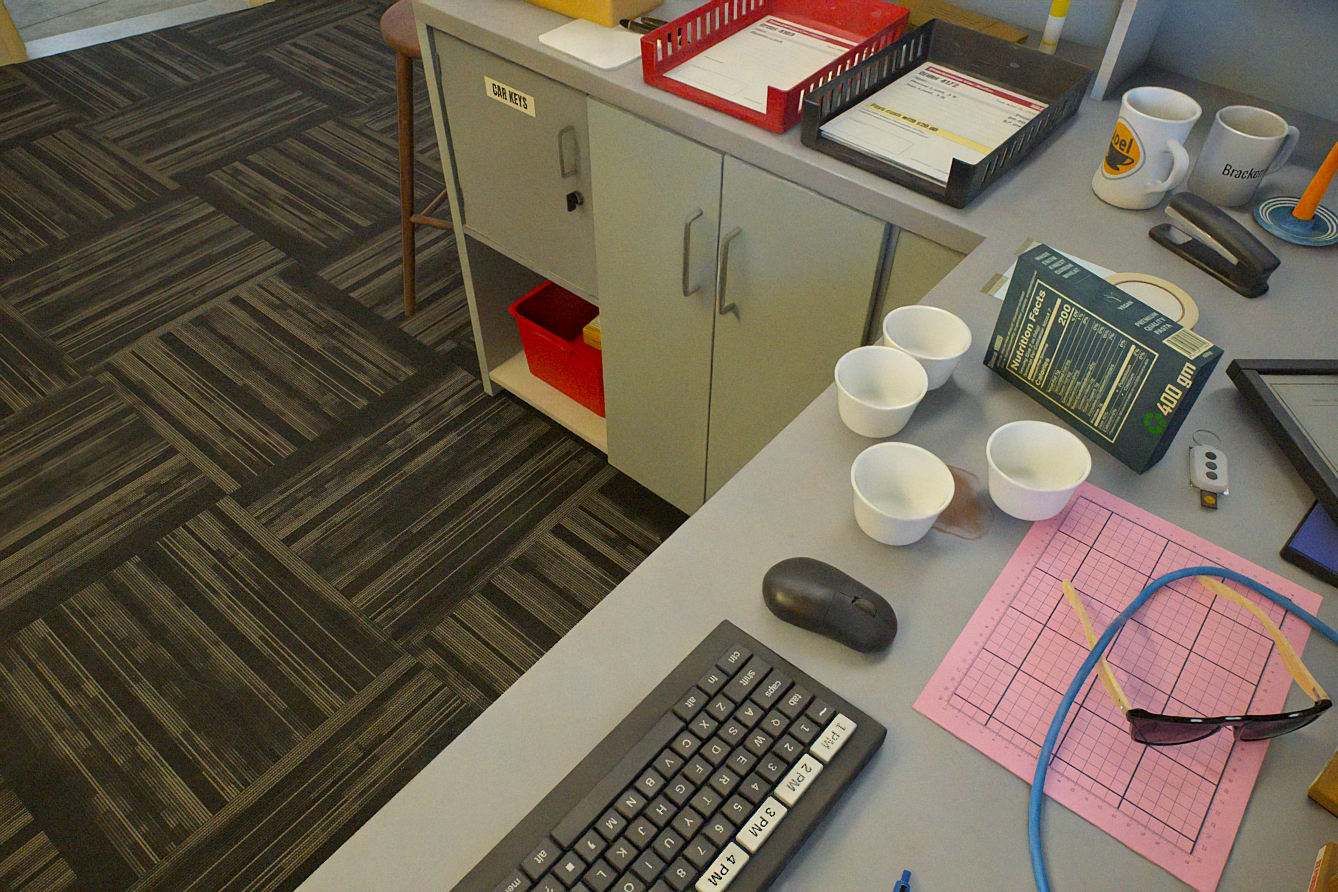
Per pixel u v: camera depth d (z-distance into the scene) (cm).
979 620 75.9
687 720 68.1
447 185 188.9
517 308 211.9
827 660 73.5
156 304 252.4
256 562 195.2
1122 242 112.9
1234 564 80.0
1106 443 88.8
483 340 216.8
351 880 61.9
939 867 62.9
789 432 90.4
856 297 132.5
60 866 153.4
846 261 129.9
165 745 167.7
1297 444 85.2
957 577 79.1
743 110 133.1
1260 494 85.9
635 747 66.6
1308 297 106.0
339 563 195.3
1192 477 85.8
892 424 86.8
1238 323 102.7
